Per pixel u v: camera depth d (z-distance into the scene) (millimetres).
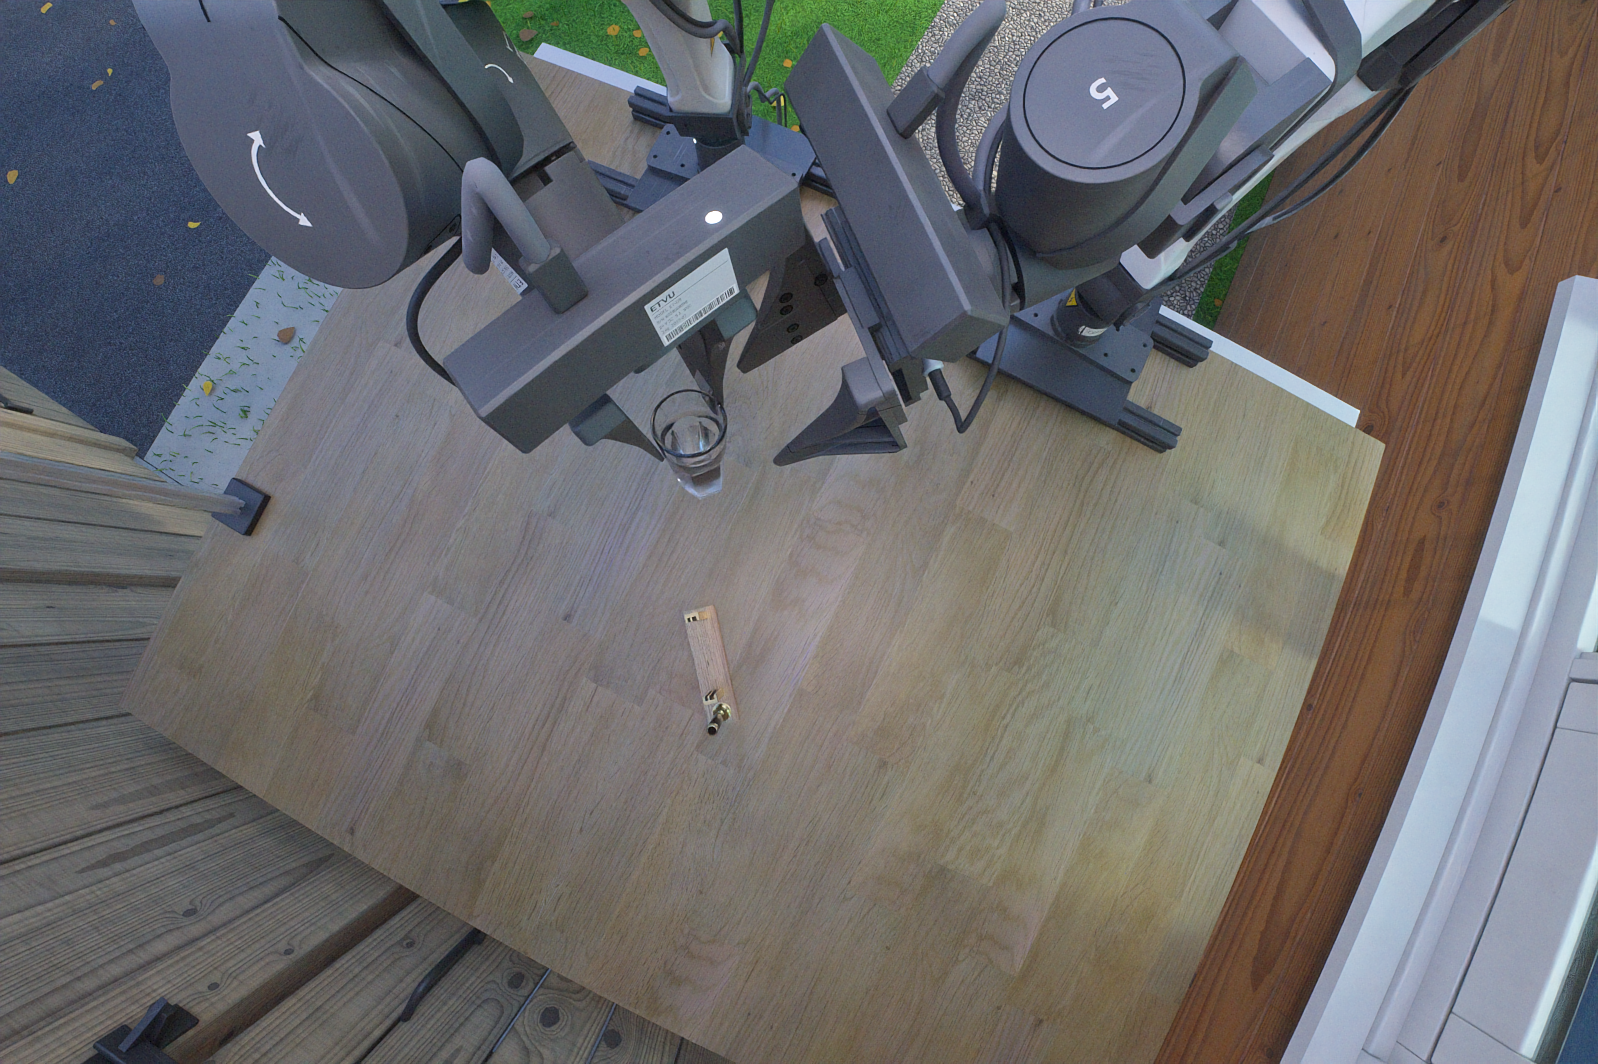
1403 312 911
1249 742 613
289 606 622
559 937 586
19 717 597
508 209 117
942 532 636
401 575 627
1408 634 663
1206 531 639
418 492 637
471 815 599
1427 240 925
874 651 622
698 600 627
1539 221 723
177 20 95
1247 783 608
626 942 586
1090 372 620
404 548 630
